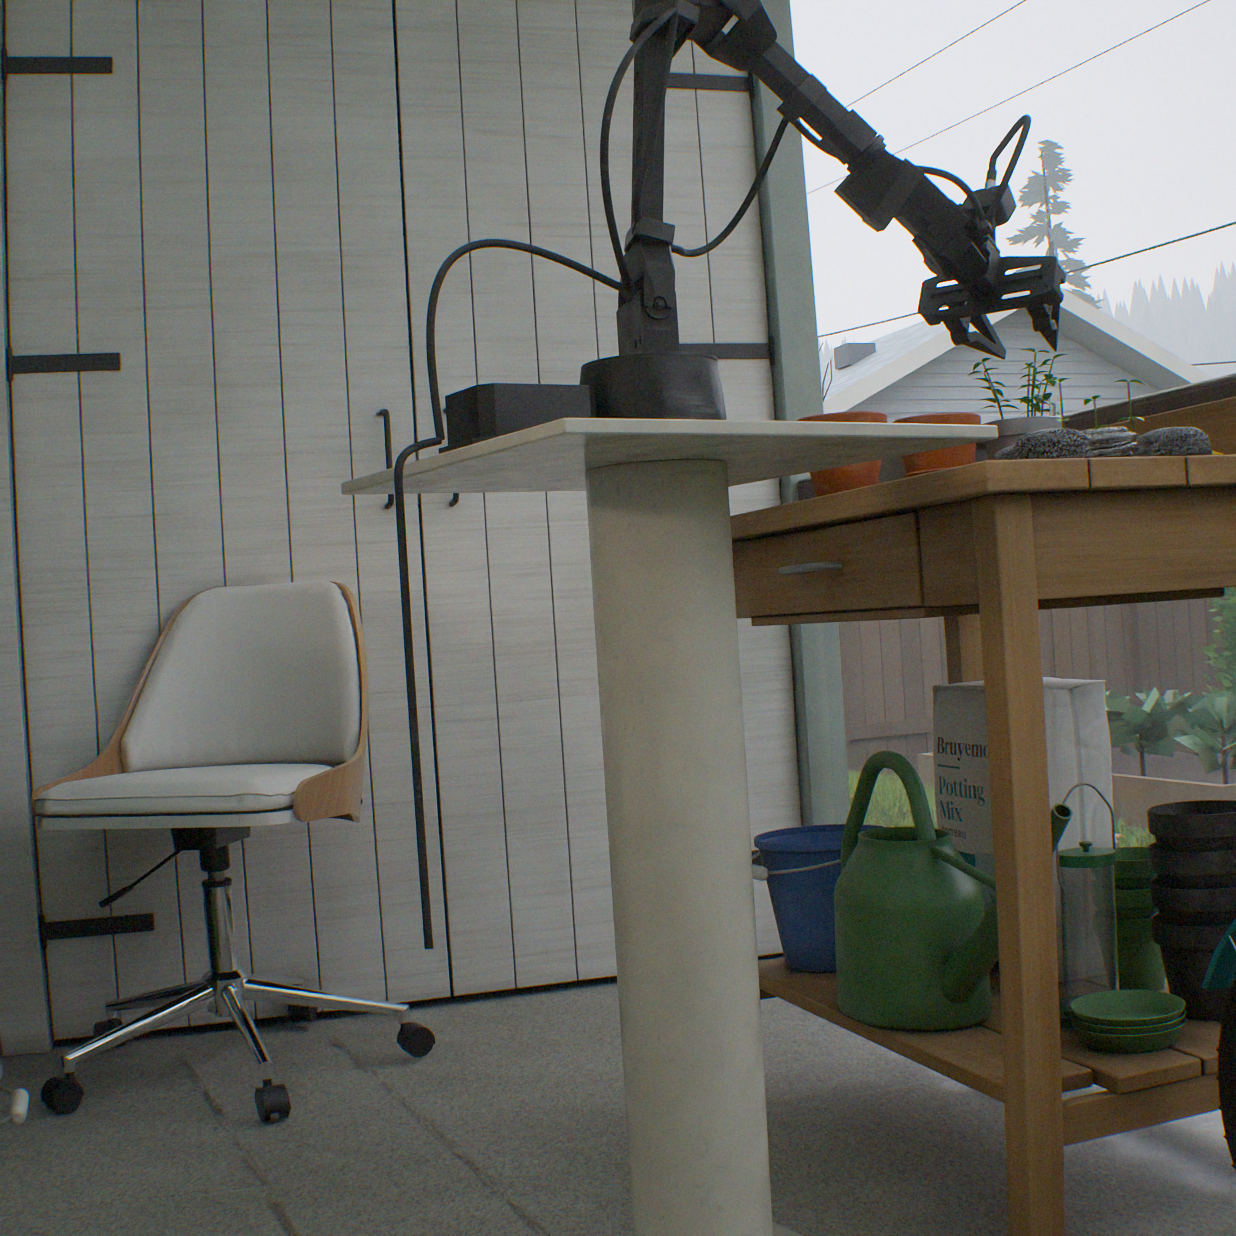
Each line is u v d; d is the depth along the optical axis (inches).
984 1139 81.42
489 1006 119.87
